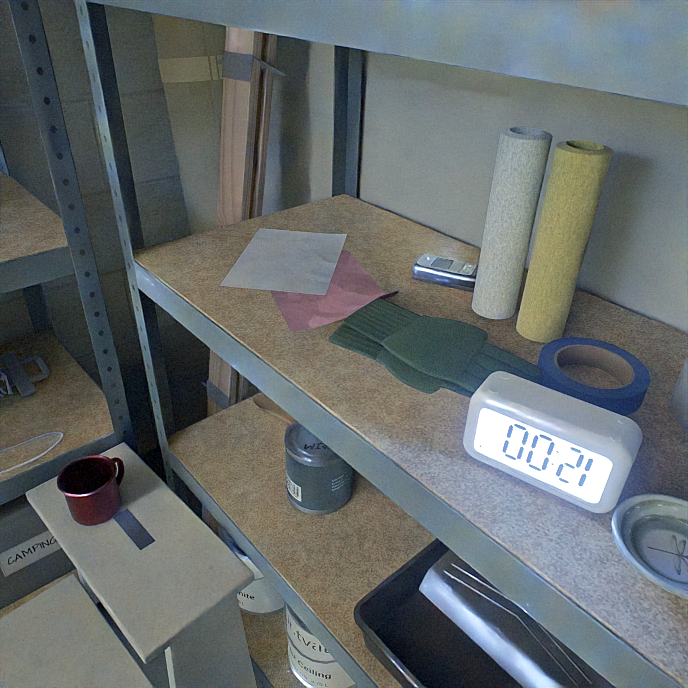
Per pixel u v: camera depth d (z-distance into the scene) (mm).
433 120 945
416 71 938
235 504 974
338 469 917
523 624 776
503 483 517
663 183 717
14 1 731
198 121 1260
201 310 754
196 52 1202
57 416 1145
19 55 1149
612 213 777
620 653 405
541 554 456
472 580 829
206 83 1232
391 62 969
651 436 575
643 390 595
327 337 708
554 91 780
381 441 558
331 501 948
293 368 653
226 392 1328
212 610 848
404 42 366
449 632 795
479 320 752
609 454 450
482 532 475
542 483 500
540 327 696
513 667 749
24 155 1230
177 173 1475
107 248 1437
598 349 659
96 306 979
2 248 891
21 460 1044
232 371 1299
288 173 1291
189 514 978
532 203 670
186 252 898
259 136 1096
